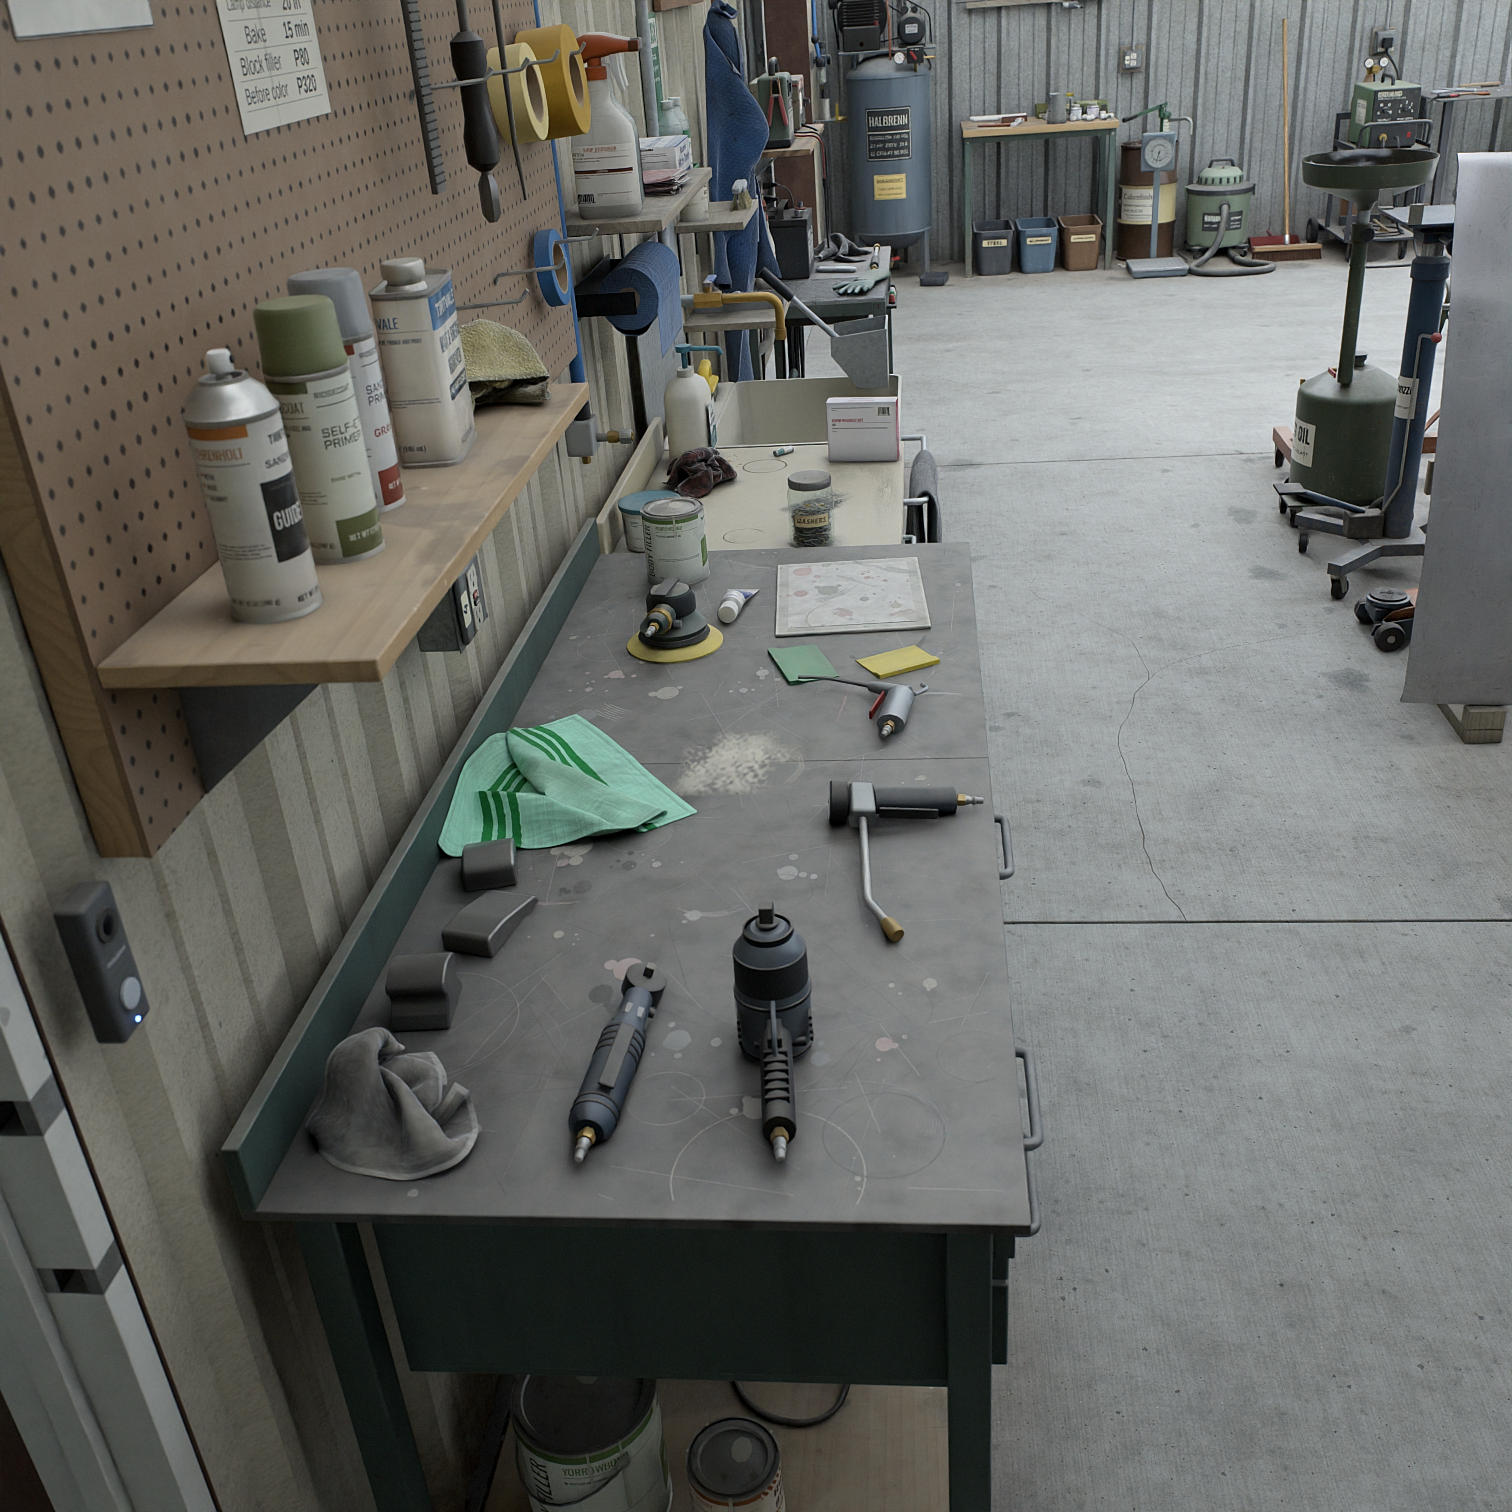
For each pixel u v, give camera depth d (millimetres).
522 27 2204
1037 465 5870
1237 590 4620
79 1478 1210
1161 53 9213
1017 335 7853
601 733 2043
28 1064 1033
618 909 1658
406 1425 1491
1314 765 3628
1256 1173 2454
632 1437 1636
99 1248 1116
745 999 1373
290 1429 1432
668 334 2823
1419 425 4407
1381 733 3746
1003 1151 1282
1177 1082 2661
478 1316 1429
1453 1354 2119
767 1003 1364
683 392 3172
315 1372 1537
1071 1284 2278
